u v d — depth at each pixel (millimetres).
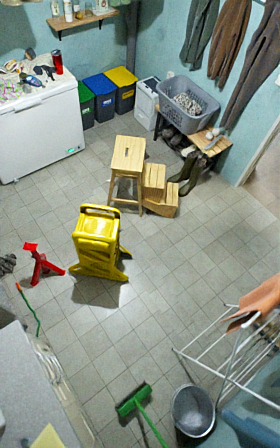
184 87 2780
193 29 2257
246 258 2534
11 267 2344
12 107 2188
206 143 2644
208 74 2438
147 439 1813
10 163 2595
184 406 1915
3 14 2235
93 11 2549
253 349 2136
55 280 2323
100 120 3304
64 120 2603
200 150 2869
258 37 1936
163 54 2854
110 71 3194
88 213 1875
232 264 2495
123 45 3129
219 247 2576
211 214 2763
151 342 2118
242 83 2168
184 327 2189
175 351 2096
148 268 2427
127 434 1820
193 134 2695
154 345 2108
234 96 2259
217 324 2216
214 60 2311
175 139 3002
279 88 2047
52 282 2312
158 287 2344
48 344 2000
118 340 2112
